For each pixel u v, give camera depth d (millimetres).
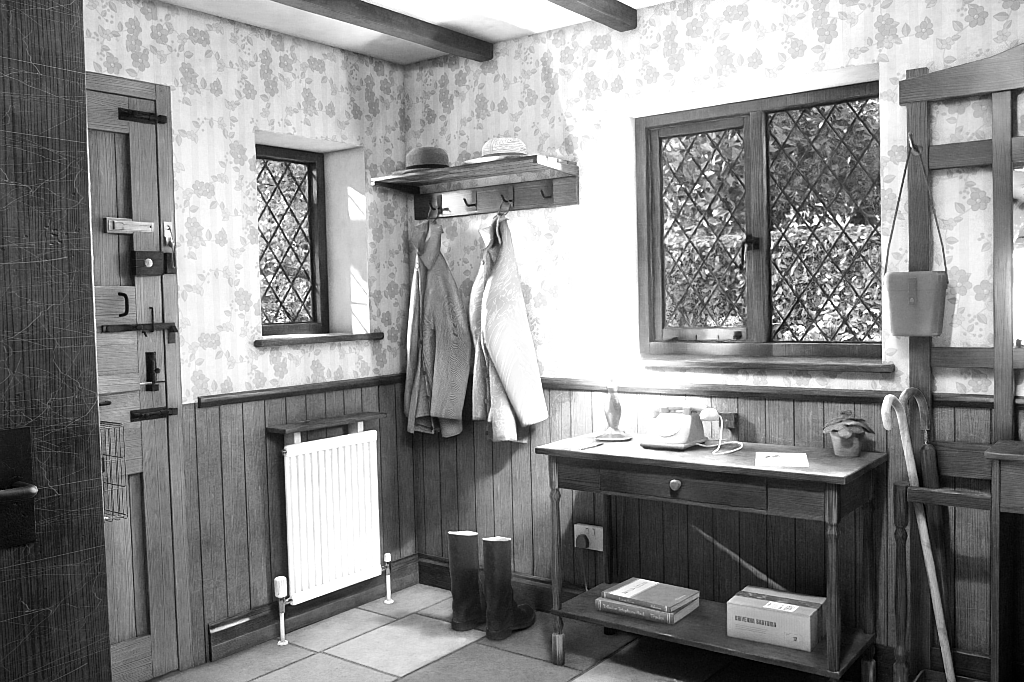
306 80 3532
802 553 2989
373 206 3822
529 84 3562
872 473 2767
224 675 3069
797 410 2977
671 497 2811
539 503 3628
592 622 3005
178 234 3093
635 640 3310
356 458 3637
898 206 2672
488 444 3772
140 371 2989
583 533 3458
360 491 3646
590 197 3418
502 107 3647
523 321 3504
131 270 2982
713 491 2724
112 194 2931
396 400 3936
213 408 3206
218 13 3181
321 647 3304
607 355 3100
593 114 3393
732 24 3048
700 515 3206
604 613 3047
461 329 3722
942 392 2706
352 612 3672
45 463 1184
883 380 2808
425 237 3769
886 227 2781
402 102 3957
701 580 3215
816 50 2883
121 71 2923
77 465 1220
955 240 2665
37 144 1174
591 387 3436
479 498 3816
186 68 3112
